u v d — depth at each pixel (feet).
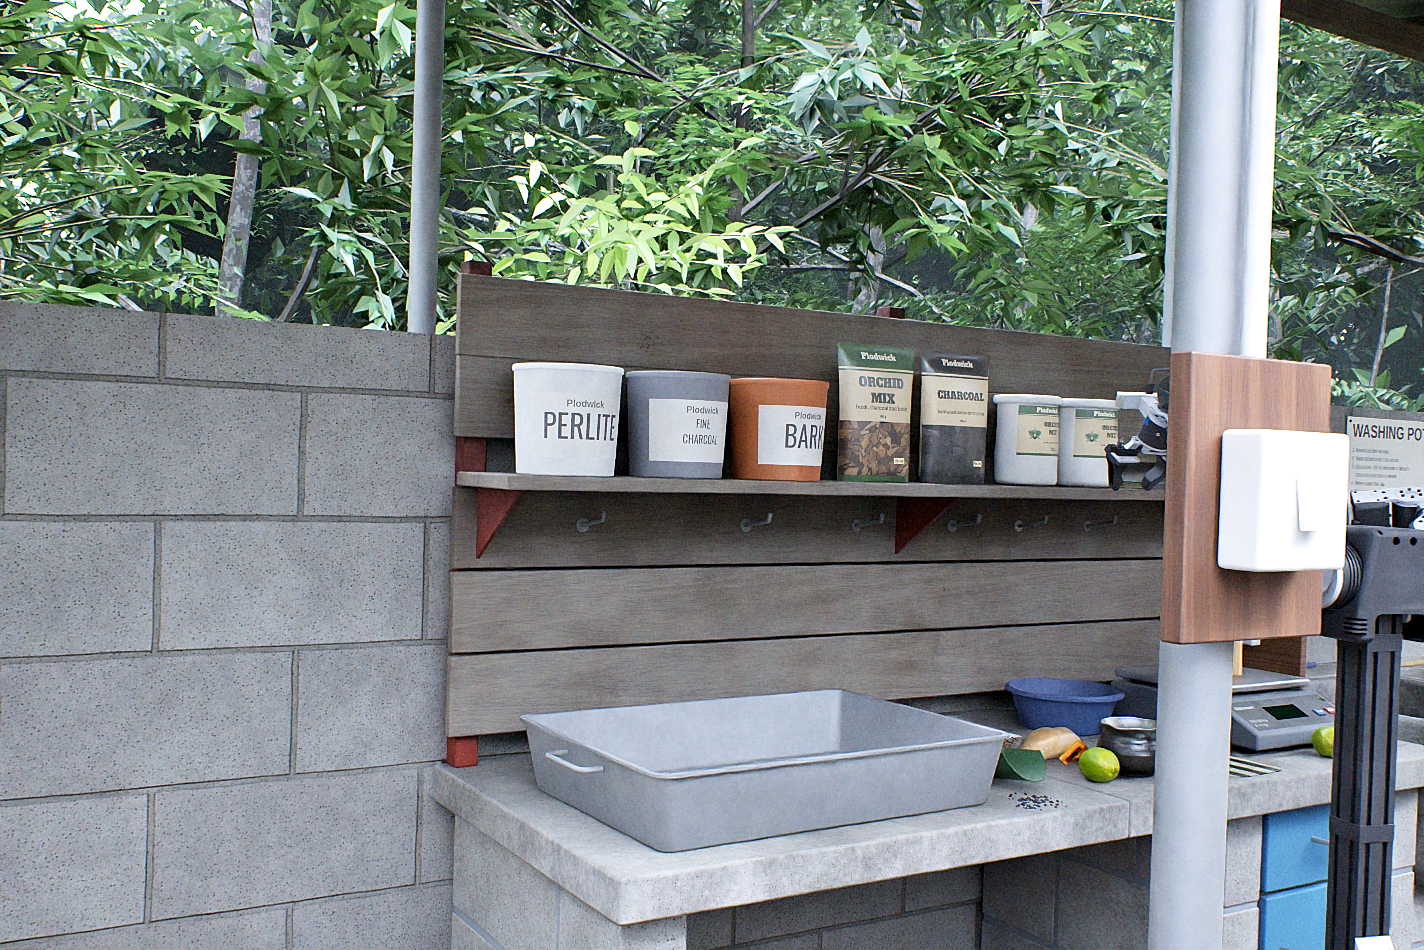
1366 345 65.541
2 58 46.948
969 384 8.347
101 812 6.333
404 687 7.084
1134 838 8.085
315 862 6.869
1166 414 7.104
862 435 7.900
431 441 7.118
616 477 6.708
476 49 28.127
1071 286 35.376
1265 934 7.689
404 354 7.027
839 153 31.182
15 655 6.123
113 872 6.369
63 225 14.034
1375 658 6.423
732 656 7.895
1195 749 2.852
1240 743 8.106
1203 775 2.852
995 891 9.085
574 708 7.366
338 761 6.914
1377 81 60.203
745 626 7.934
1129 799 6.899
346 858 6.952
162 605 6.445
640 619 7.560
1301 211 24.870
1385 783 6.465
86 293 13.754
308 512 6.793
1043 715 8.504
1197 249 2.853
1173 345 2.909
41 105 15.052
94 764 6.311
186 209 30.728
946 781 6.494
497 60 28.120
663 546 7.626
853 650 8.364
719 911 8.162
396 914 7.101
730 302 7.818
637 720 7.076
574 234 16.996
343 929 6.956
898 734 7.331
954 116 24.401
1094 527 9.449
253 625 6.670
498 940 6.634
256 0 32.798
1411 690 10.428
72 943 6.286
